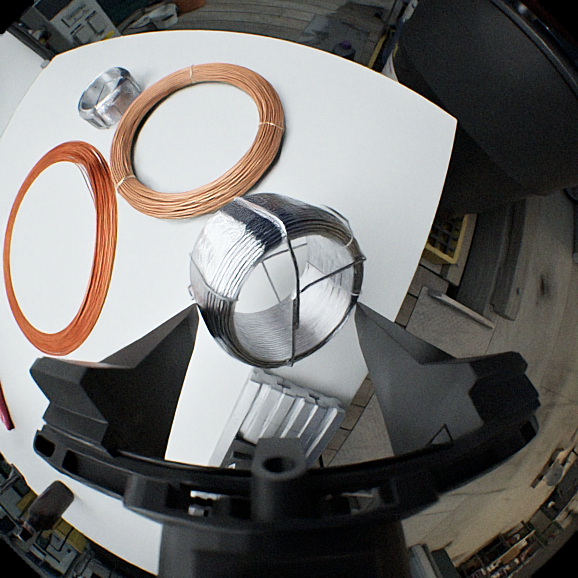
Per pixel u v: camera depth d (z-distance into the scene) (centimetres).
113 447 5.1
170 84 18.9
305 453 20.6
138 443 6.5
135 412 6.7
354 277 11.8
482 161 36.0
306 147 21.3
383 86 20.8
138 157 21.2
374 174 21.5
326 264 13.4
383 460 5.5
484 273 117.4
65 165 20.9
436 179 21.5
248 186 20.1
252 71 18.7
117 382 6.0
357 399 111.2
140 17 92.1
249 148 19.5
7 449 24.5
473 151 35.8
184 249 21.8
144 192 19.4
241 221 9.1
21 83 15.0
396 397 8.7
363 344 11.5
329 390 22.8
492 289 108.4
